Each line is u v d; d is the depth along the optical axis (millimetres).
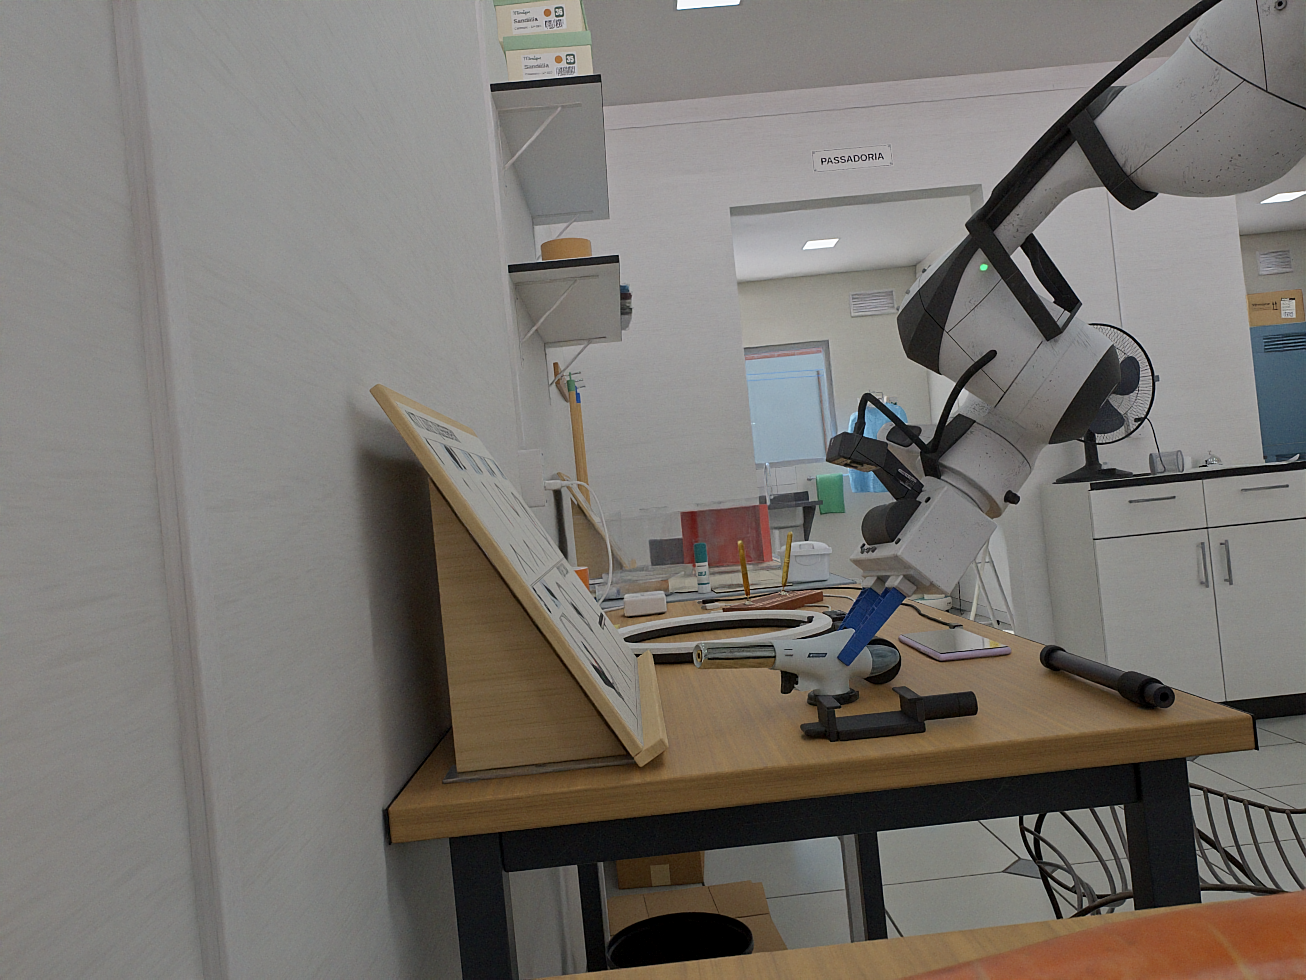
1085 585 3775
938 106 4121
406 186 1039
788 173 4100
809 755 731
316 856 566
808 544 2034
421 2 1263
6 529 314
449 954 881
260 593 521
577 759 772
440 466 735
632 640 1395
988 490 896
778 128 4102
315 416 647
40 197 352
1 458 315
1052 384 822
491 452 1508
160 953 382
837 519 7750
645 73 3806
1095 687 856
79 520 356
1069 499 3838
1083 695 831
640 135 4086
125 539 387
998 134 4126
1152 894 752
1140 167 723
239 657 486
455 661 771
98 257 388
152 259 420
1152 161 716
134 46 420
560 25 2112
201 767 416
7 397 321
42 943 311
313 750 579
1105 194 4134
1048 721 759
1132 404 3851
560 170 2587
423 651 898
